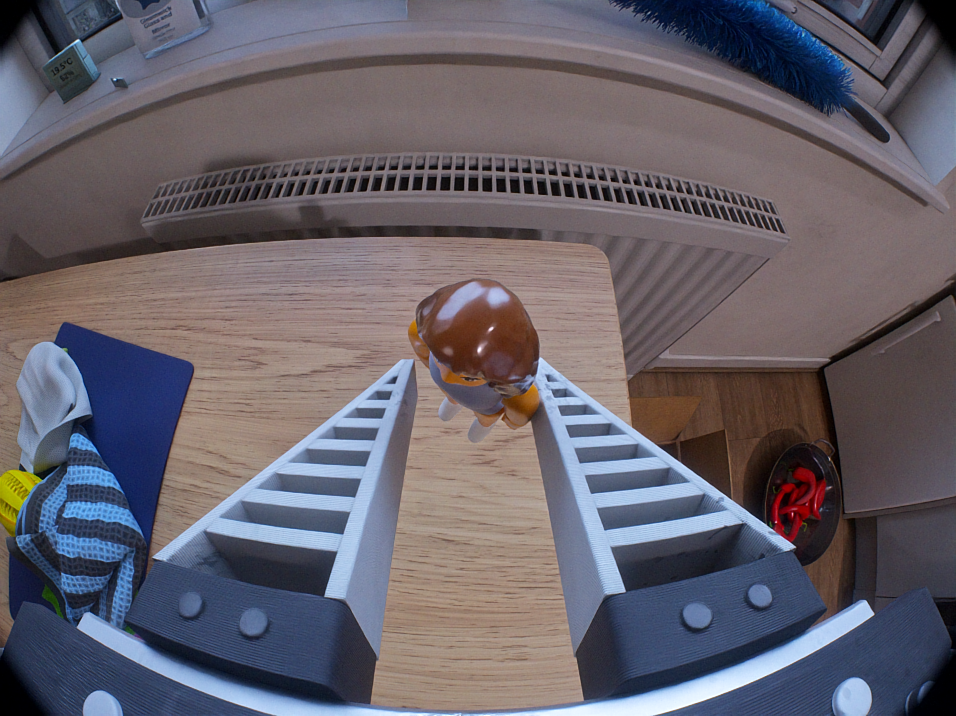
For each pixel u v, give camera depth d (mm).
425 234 419
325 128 377
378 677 201
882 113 354
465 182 372
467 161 384
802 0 258
